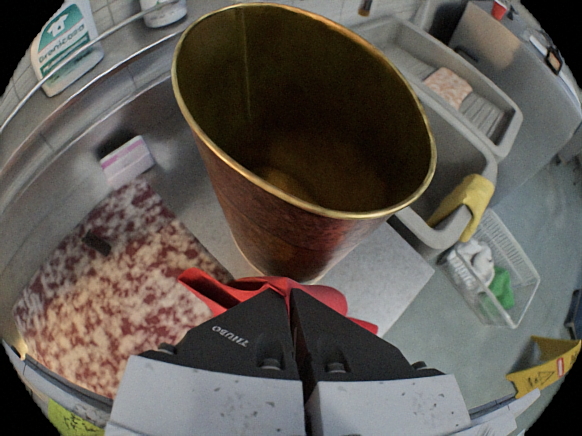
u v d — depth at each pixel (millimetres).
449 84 766
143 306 399
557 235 1578
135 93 444
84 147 425
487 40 850
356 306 427
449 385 64
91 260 417
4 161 217
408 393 61
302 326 93
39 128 243
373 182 285
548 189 1751
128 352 367
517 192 1682
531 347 1231
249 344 76
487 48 880
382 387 63
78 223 440
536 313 1324
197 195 481
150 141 521
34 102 258
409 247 473
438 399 59
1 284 359
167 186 484
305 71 301
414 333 1267
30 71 228
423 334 1266
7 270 377
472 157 621
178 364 60
